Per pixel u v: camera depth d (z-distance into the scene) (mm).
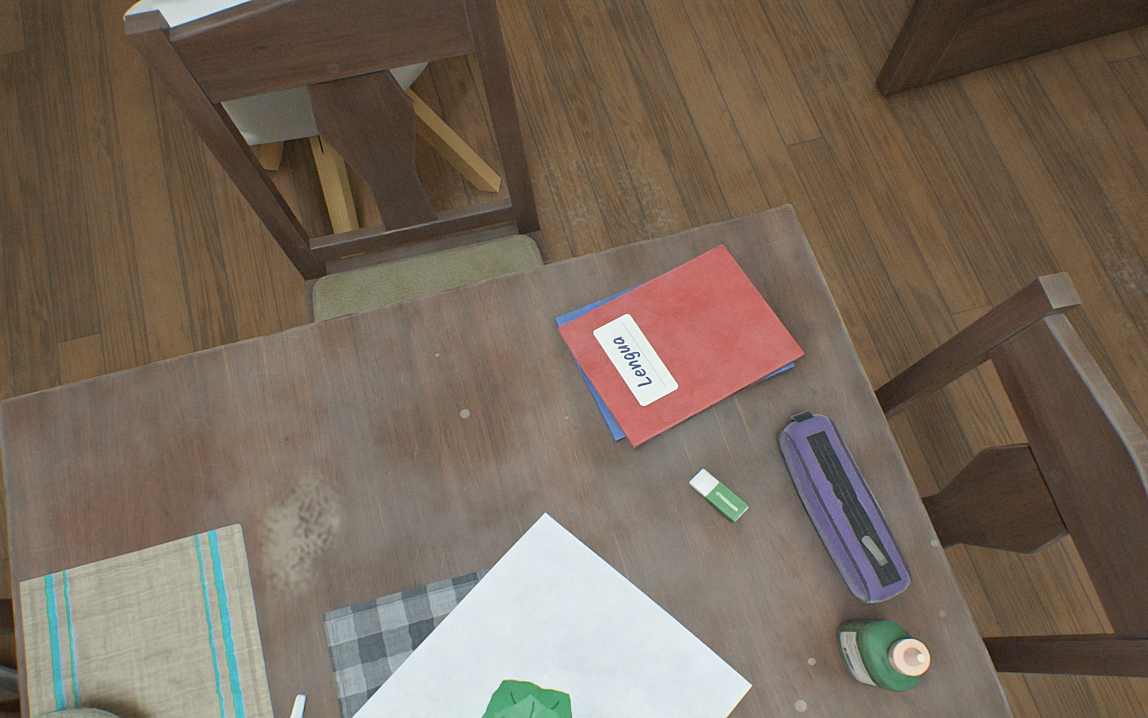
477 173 1750
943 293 1741
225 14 846
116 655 792
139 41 834
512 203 1217
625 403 852
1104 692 1484
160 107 1900
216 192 1826
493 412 872
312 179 1836
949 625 800
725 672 786
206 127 953
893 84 1857
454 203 1815
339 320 907
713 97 1905
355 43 903
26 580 817
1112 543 721
